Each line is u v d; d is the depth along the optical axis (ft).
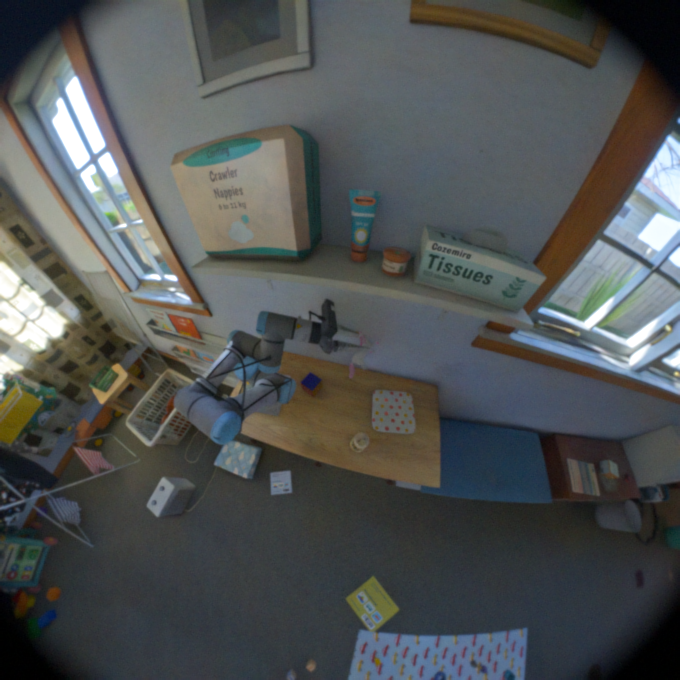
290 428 2.156
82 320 3.343
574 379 1.674
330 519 3.241
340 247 1.401
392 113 0.678
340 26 0.375
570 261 0.855
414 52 0.420
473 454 2.734
